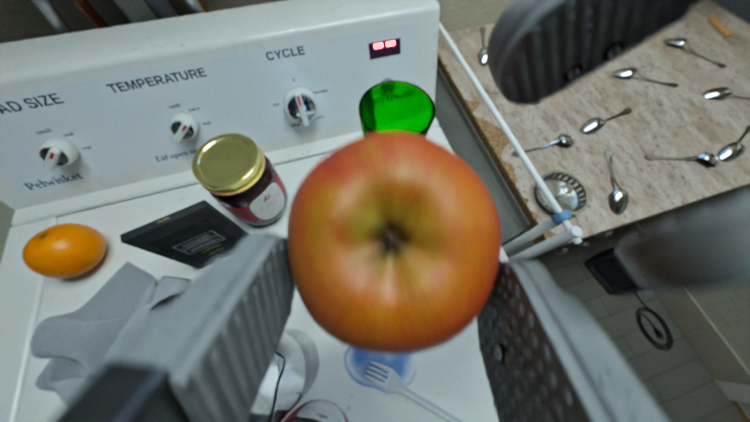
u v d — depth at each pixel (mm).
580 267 1314
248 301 64
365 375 311
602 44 79
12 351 329
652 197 479
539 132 537
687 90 596
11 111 332
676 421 1062
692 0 74
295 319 349
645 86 598
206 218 286
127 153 399
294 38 367
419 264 67
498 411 76
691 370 1138
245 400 69
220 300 59
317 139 471
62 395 271
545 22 68
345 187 69
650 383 1115
